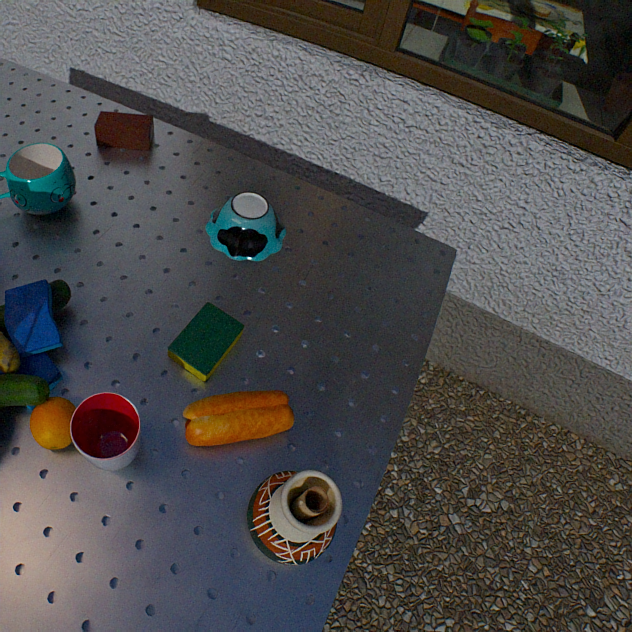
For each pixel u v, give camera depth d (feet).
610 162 2.977
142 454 1.996
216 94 4.418
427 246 2.883
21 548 1.701
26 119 3.547
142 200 3.028
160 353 2.333
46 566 1.666
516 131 3.133
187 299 2.553
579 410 4.275
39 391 1.905
